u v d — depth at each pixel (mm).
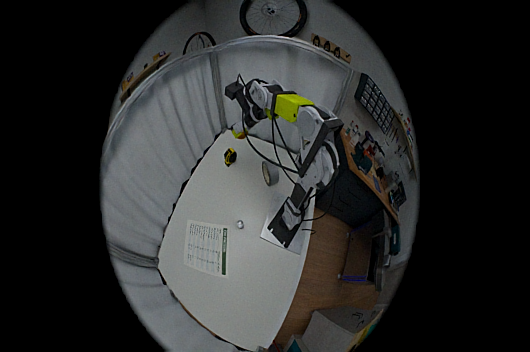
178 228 410
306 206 314
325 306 683
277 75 361
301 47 190
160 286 186
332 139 157
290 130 586
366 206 695
